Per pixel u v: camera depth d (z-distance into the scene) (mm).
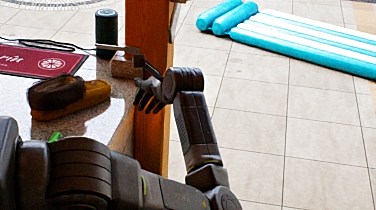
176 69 1221
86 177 801
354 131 3576
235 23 4778
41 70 1935
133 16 1859
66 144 822
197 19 4754
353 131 3575
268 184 3056
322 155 3324
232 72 4192
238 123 3578
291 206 2909
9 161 762
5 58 1998
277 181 3084
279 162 3238
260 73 4204
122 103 1784
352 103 3890
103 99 1779
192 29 4855
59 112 1678
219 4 4988
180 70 1222
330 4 5612
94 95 1744
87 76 1926
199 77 1230
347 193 3029
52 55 2040
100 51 2039
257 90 3972
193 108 1187
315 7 5511
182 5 5345
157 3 1826
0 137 788
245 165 3194
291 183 3075
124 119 1744
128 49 1911
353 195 3017
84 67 1983
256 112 3709
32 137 1593
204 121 1179
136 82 1414
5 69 1926
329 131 3559
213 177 1099
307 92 3990
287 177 3120
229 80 4078
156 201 913
